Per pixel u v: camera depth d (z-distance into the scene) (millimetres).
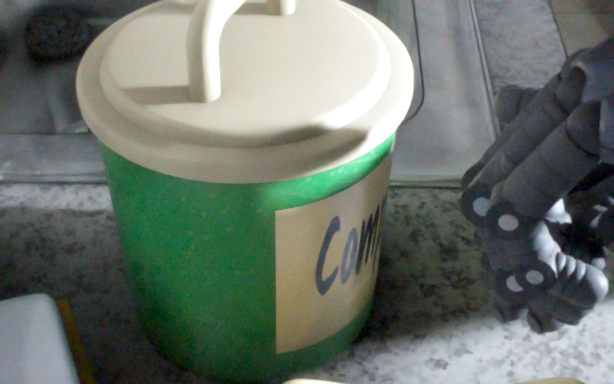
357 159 416
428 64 683
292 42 439
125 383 482
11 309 451
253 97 409
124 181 428
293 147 396
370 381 484
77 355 447
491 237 336
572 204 382
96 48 449
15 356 455
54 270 539
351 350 498
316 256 436
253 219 413
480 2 750
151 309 475
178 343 476
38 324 450
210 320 455
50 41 1008
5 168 598
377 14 1005
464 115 639
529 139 318
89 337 504
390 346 500
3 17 1033
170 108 405
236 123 397
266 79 418
